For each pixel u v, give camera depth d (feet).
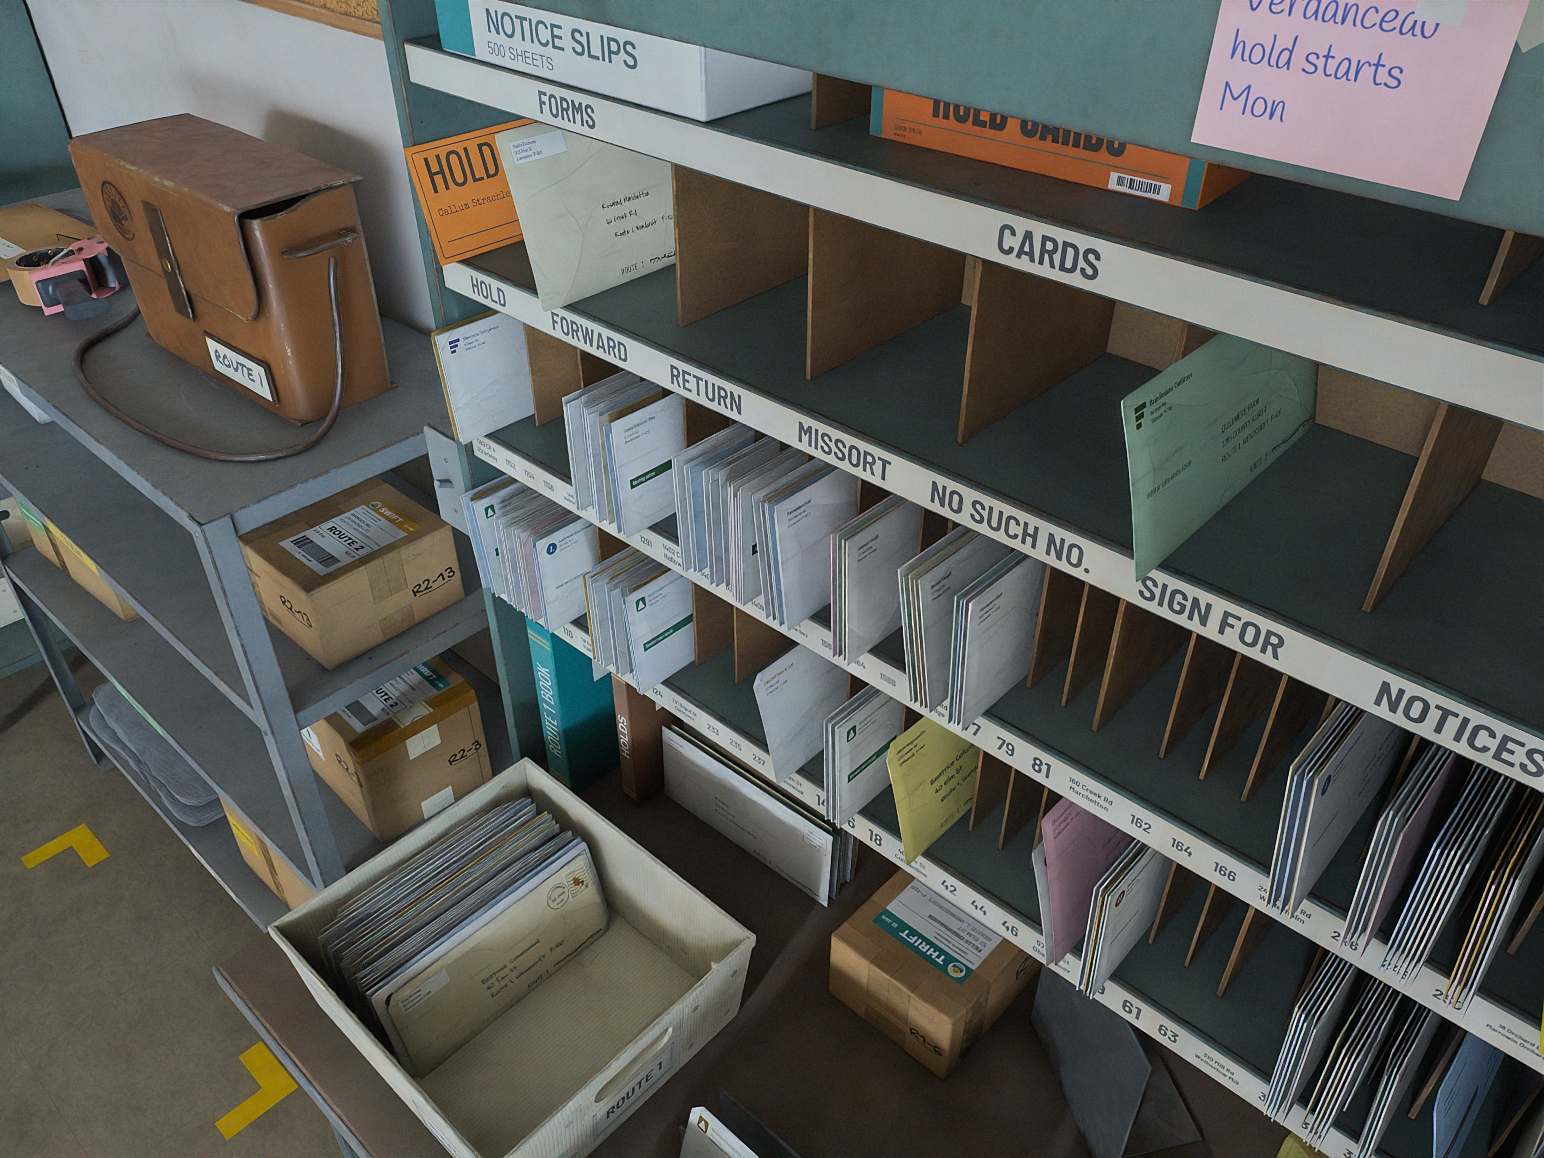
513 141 2.841
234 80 5.412
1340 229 1.939
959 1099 3.486
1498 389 1.610
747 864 4.191
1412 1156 2.391
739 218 2.936
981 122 2.183
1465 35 0.965
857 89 2.423
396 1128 3.408
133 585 5.174
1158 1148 3.363
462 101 3.190
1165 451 2.052
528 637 4.092
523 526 3.604
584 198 3.007
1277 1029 2.620
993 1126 3.421
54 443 6.163
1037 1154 3.355
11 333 5.102
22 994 6.659
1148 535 2.068
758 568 2.912
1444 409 1.790
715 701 3.476
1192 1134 3.396
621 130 2.584
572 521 3.653
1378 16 1.001
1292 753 2.530
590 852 3.967
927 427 2.535
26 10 6.757
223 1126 6.044
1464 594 2.064
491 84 2.826
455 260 3.267
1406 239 1.904
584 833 3.947
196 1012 6.572
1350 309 1.698
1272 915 2.301
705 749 4.182
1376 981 2.412
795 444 2.649
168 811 7.155
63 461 6.017
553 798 4.008
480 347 3.500
